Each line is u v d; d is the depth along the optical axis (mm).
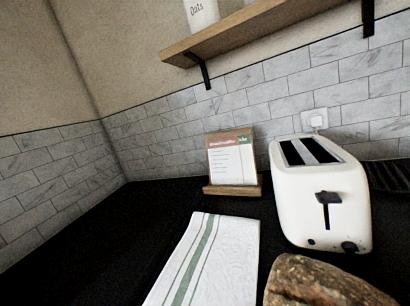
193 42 430
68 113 780
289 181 288
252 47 552
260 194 511
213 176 646
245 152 584
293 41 508
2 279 480
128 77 770
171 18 613
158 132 808
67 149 743
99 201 838
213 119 682
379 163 492
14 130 597
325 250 293
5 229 532
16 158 584
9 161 567
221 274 314
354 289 190
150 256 410
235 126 660
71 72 828
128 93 802
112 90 831
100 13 709
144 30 665
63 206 690
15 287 436
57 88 755
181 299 291
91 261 450
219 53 572
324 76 504
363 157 540
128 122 856
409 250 271
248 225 398
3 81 593
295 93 547
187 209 560
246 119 634
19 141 599
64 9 768
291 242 328
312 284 202
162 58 475
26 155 610
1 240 520
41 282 427
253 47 551
